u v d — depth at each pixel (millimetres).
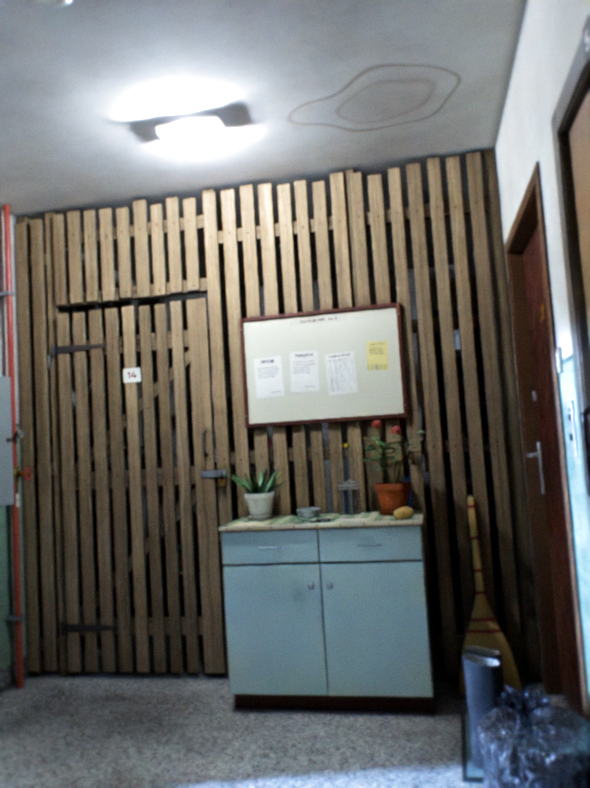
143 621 3611
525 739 1964
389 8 2259
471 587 3282
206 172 3496
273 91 2740
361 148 3322
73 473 3757
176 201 3733
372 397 3426
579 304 1891
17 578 3605
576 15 1654
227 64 2529
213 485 3579
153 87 2656
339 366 3470
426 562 3335
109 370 3745
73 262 3838
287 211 3597
